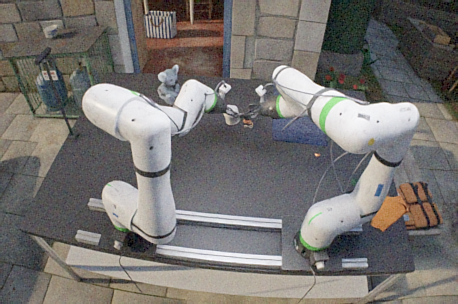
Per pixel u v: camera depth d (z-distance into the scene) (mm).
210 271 1636
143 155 746
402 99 3261
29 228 1193
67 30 2524
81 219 1257
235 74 2890
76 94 2672
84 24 2535
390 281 1259
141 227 956
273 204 1365
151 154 744
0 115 2842
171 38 3979
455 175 2462
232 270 1162
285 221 1253
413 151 2666
